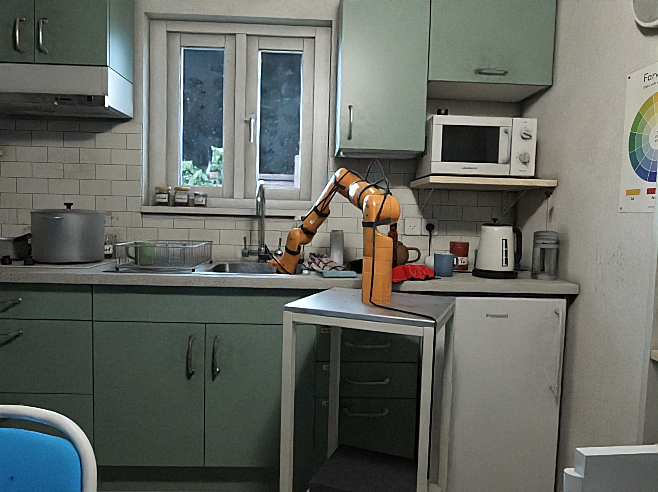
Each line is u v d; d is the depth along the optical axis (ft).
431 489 5.367
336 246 7.398
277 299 6.021
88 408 6.018
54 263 6.493
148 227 7.738
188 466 6.344
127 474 6.317
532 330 6.104
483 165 6.650
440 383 6.102
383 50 6.687
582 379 5.927
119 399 6.027
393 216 4.801
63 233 6.359
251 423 6.120
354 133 6.752
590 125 5.890
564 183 6.470
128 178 7.670
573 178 6.249
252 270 7.354
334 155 7.808
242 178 8.047
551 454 6.234
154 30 7.817
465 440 6.171
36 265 6.257
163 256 7.171
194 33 7.932
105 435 6.052
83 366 5.978
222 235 7.797
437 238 7.949
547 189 6.934
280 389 6.104
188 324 5.996
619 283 5.265
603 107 5.632
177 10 7.543
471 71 6.759
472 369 6.107
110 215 7.699
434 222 7.894
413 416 6.203
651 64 4.837
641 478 1.814
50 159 7.598
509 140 6.487
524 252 7.631
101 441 6.055
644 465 1.811
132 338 5.979
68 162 7.613
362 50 6.675
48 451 2.367
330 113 7.757
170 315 5.979
